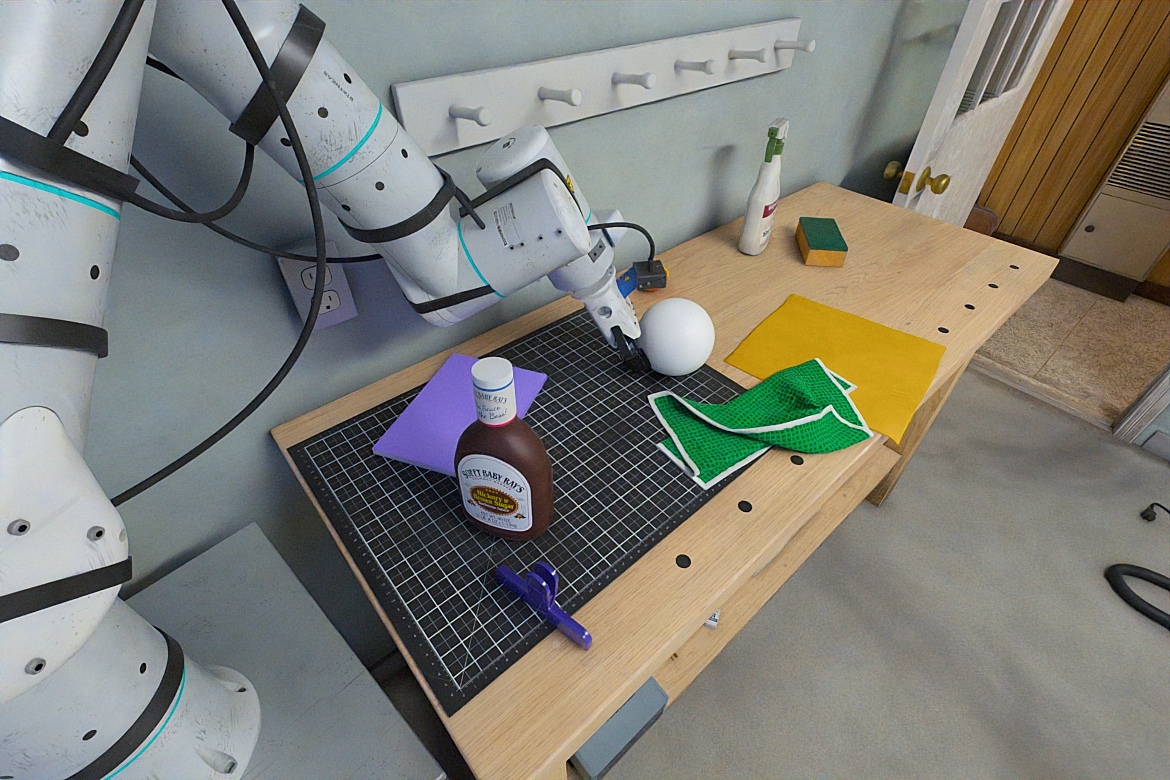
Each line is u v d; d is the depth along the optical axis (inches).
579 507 27.53
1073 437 79.54
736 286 43.84
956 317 40.86
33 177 10.38
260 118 16.49
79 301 11.44
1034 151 111.68
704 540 26.30
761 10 41.77
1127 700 53.14
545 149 24.45
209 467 30.87
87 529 11.82
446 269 22.83
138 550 30.57
